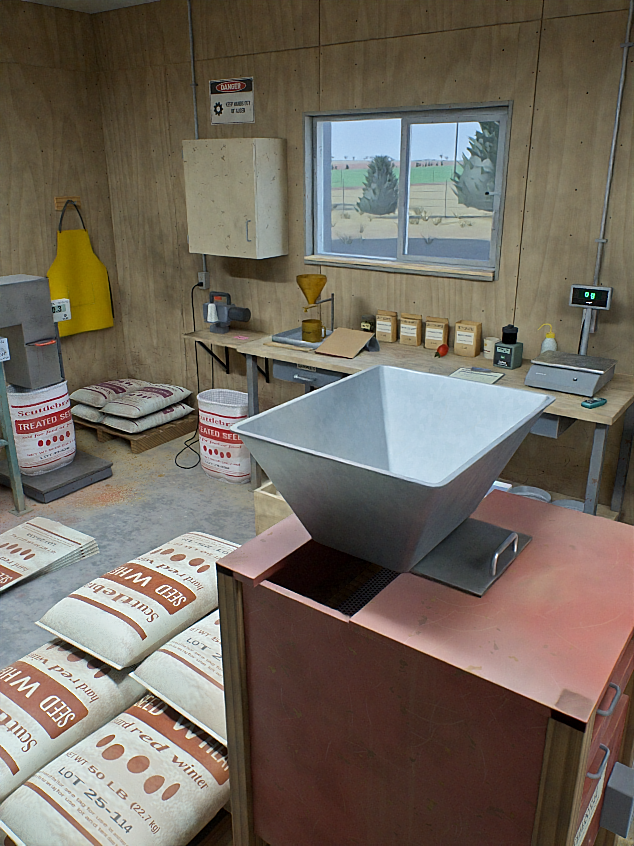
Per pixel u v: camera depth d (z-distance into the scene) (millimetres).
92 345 5247
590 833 1382
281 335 4007
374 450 1519
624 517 3511
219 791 1788
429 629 1093
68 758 1808
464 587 1185
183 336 4535
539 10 3095
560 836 988
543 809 992
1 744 1876
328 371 3589
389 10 3495
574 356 3213
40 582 3281
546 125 3212
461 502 1238
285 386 4616
